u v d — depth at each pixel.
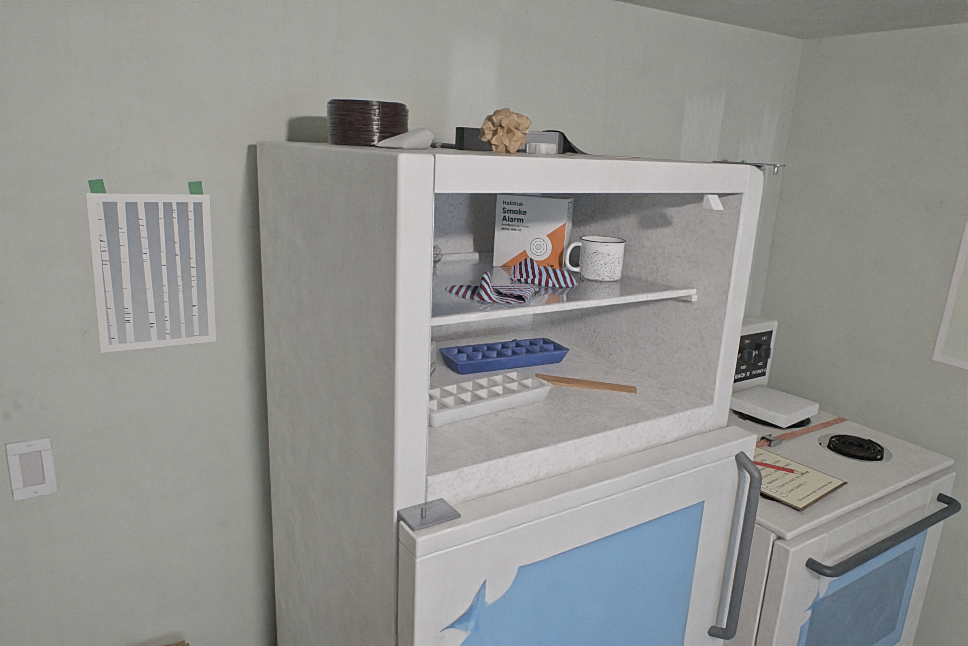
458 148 1.294
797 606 1.516
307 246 1.111
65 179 1.198
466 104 1.591
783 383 2.390
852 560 1.487
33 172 1.170
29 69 1.132
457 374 1.365
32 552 1.319
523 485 1.028
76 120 1.185
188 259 1.340
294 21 1.340
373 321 0.917
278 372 1.338
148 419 1.375
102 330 1.287
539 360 1.431
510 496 0.993
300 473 1.285
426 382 0.903
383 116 1.142
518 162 0.896
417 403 0.903
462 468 0.976
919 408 2.020
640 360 1.417
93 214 1.232
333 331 1.052
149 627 1.485
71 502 1.335
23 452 1.262
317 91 1.397
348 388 1.024
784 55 2.163
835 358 2.220
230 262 1.387
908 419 2.049
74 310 1.256
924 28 1.901
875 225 2.069
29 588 1.332
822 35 2.107
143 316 1.320
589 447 1.110
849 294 2.159
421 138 1.088
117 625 1.445
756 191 1.182
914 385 2.024
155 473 1.410
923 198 1.949
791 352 2.351
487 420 1.147
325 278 1.056
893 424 2.088
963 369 1.910
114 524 1.390
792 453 1.826
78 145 1.196
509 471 1.025
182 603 1.513
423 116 1.539
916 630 2.096
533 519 0.985
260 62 1.324
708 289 1.252
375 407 0.944
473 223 1.551
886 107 2.007
